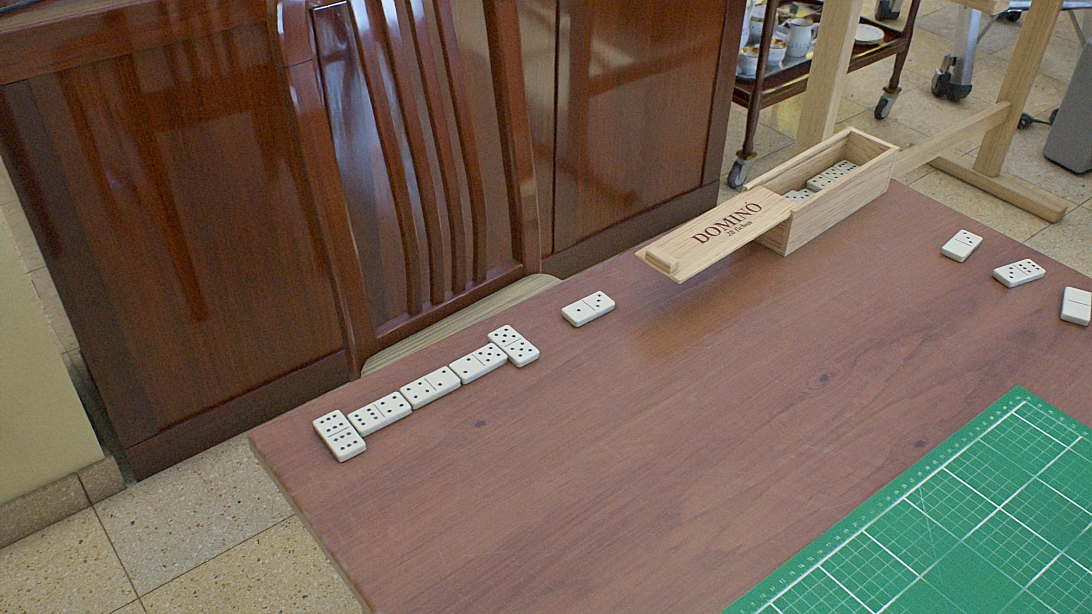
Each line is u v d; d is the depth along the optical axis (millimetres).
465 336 839
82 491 1570
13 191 1285
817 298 890
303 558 1523
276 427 749
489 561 653
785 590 636
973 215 2351
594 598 631
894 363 820
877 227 986
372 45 1049
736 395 786
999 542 670
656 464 725
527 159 1263
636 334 845
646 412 769
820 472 721
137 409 1560
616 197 2095
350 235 1118
